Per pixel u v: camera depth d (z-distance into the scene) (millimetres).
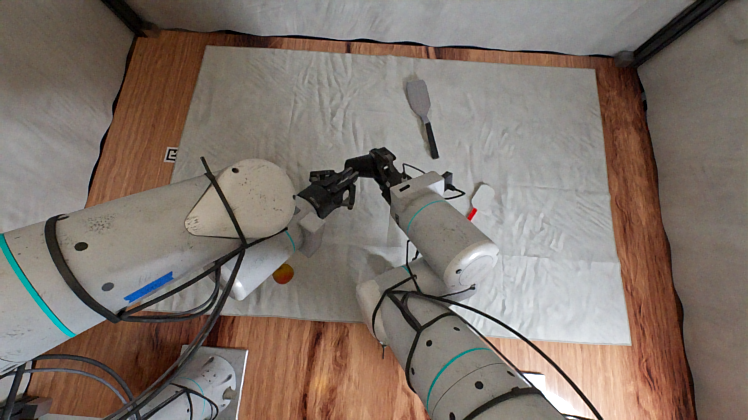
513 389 241
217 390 702
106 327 806
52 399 762
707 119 779
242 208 304
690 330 785
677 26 833
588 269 840
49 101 778
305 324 807
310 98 973
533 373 774
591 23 890
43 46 757
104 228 236
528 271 839
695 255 787
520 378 271
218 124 951
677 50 868
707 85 785
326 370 780
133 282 245
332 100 971
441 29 947
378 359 786
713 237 748
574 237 862
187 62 1007
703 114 789
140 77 994
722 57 763
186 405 593
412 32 988
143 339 798
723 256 725
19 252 203
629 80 989
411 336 343
